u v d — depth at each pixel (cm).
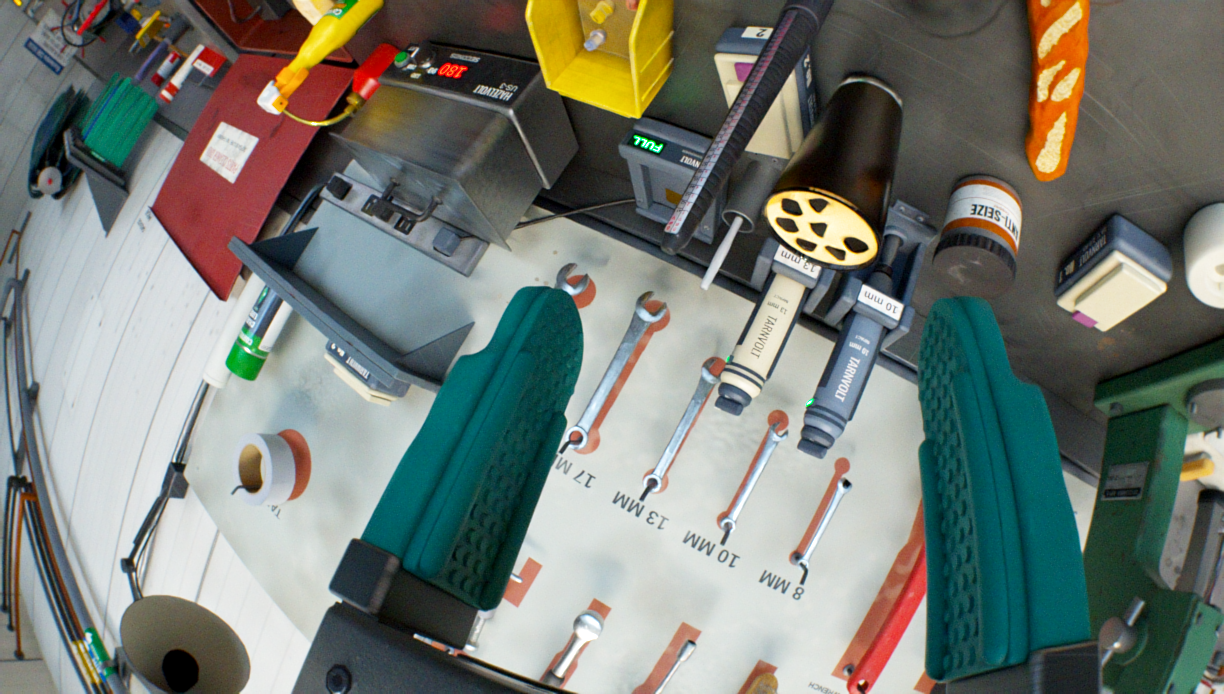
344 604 6.1
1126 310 25.2
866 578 48.0
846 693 43.8
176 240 84.6
